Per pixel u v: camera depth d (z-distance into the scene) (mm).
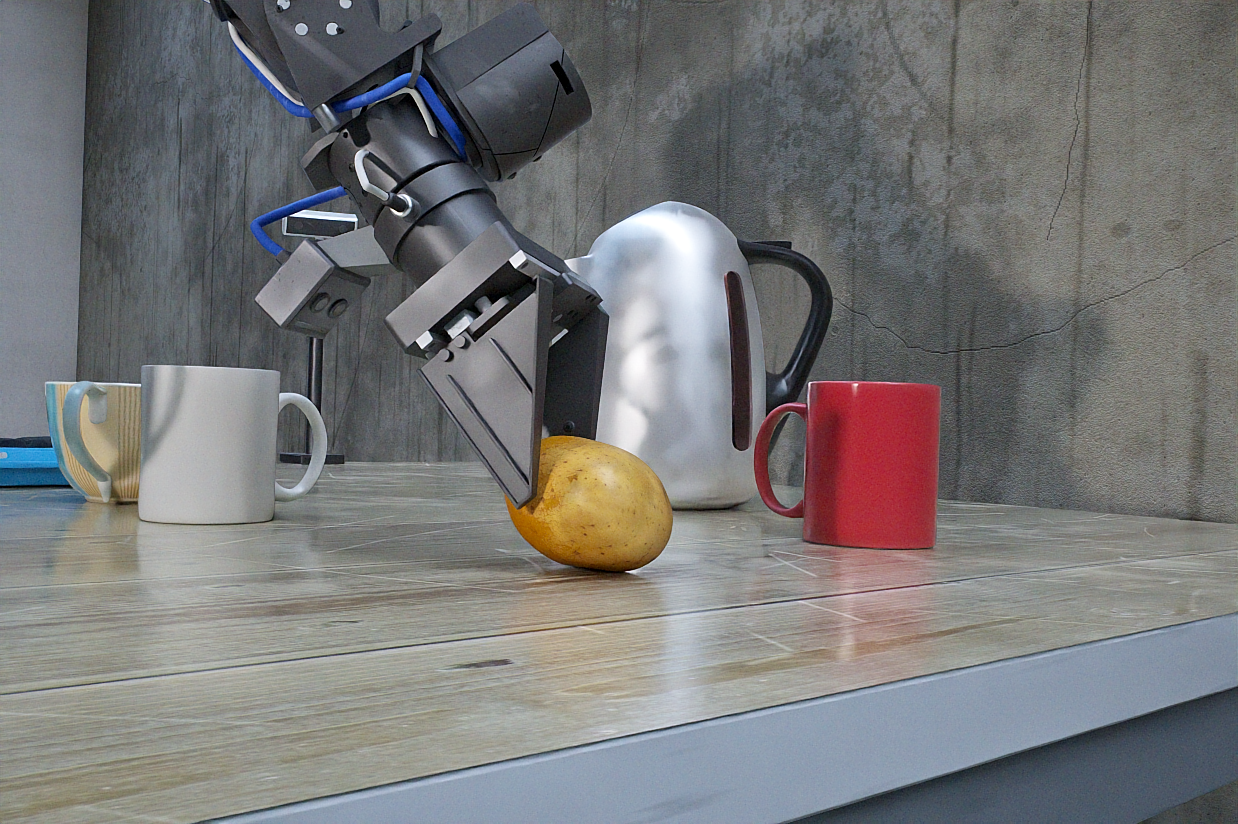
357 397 2322
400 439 2205
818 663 365
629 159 1762
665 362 929
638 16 1755
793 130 1534
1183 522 1005
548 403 620
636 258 949
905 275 1404
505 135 592
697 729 291
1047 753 421
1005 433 1304
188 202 2942
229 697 298
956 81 1360
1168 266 1179
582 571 560
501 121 589
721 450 938
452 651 364
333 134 593
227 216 2775
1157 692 454
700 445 930
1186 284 1166
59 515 743
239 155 2736
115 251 3301
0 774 231
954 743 364
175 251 2994
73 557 550
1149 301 1192
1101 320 1228
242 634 380
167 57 3061
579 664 351
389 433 2233
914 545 709
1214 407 1144
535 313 527
